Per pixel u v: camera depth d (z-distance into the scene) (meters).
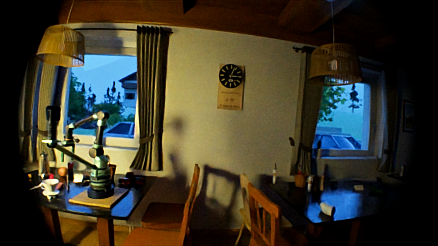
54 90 1.716
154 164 1.839
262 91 2.056
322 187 1.574
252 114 2.043
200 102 1.972
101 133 1.130
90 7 1.785
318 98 2.039
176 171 1.944
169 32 1.854
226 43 2.004
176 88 1.940
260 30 2.020
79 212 0.898
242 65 2.027
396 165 2.325
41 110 1.657
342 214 1.088
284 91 2.088
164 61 1.924
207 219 1.986
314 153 2.196
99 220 1.239
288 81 2.094
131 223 1.885
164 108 1.926
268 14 2.024
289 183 1.763
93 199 1.044
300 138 2.026
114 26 1.853
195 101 1.965
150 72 1.818
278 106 2.080
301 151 2.038
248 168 2.040
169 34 1.928
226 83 1.954
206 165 1.983
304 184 1.651
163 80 1.924
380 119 2.344
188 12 1.921
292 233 1.347
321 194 1.469
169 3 1.718
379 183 2.280
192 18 1.927
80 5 1.768
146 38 1.766
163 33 1.837
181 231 0.943
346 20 1.903
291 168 2.024
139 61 1.795
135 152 1.854
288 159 2.097
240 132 2.027
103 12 1.806
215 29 1.966
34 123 1.678
